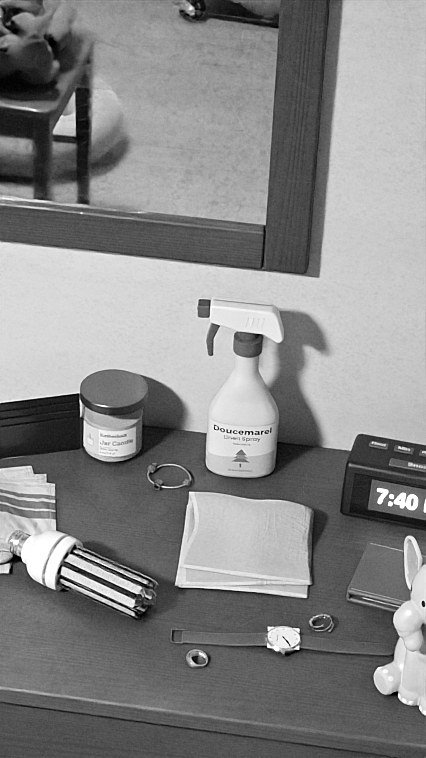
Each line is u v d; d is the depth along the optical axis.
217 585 2.054
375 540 2.137
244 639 1.984
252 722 1.890
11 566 2.073
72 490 2.191
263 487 2.210
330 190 2.107
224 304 2.115
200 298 2.209
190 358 2.257
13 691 1.916
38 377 2.305
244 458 2.203
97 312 2.241
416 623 1.846
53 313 2.252
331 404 2.261
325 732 1.883
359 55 2.015
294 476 2.230
